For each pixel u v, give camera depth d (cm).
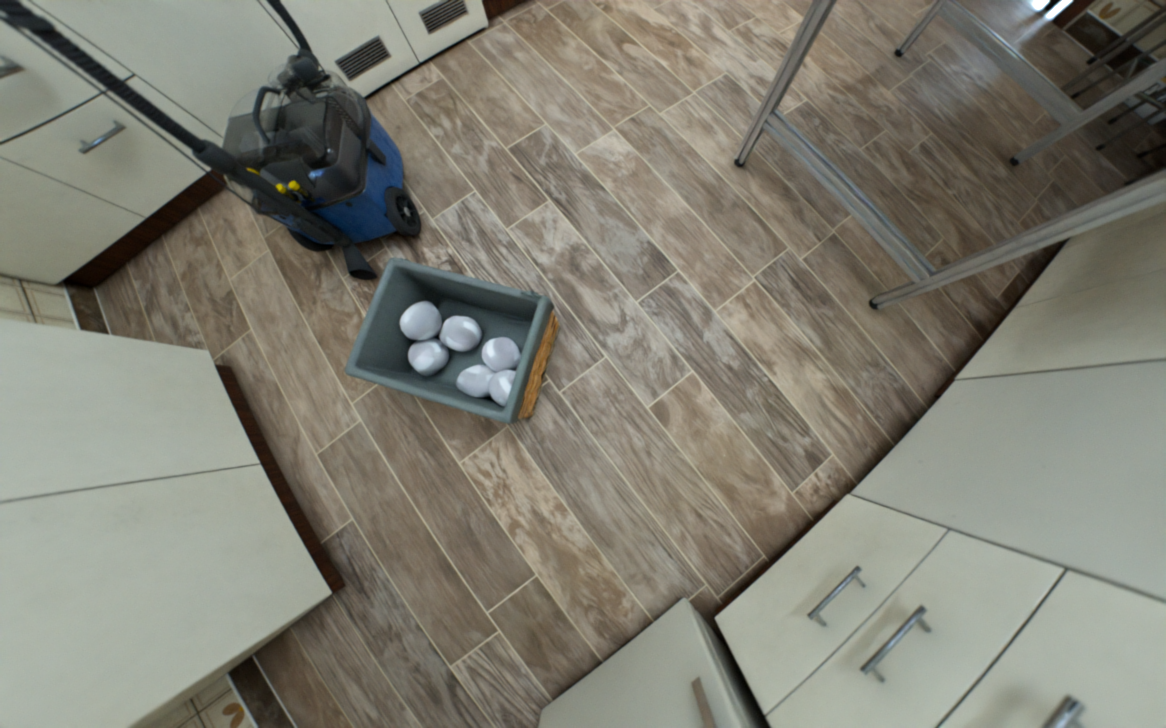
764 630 61.3
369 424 91.2
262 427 90.6
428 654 80.4
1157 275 58.1
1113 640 27.9
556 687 79.4
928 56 119.5
